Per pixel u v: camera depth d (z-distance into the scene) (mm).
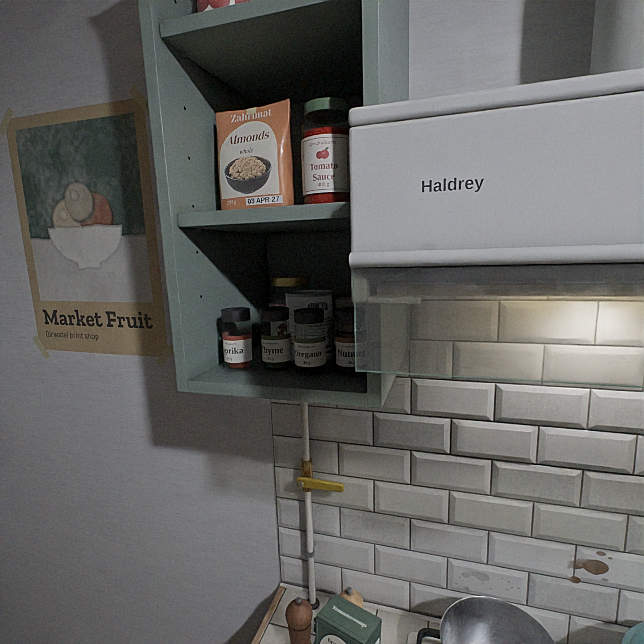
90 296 970
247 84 639
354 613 651
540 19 617
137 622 1135
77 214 938
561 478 721
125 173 880
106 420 1030
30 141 939
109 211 910
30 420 1113
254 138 557
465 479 773
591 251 238
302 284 688
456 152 259
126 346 966
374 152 274
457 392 747
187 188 554
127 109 850
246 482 937
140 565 1090
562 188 246
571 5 603
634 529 701
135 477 1037
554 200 248
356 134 275
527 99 243
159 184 519
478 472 762
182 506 1008
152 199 871
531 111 243
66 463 1102
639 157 232
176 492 1005
